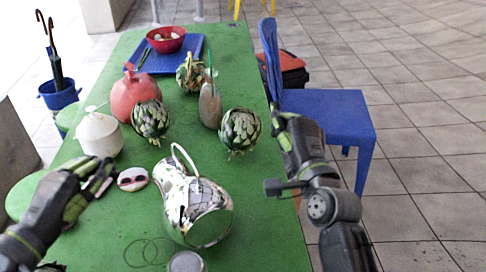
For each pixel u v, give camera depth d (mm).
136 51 1418
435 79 2478
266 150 869
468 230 1493
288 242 650
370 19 3530
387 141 2005
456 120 2087
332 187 524
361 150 1409
